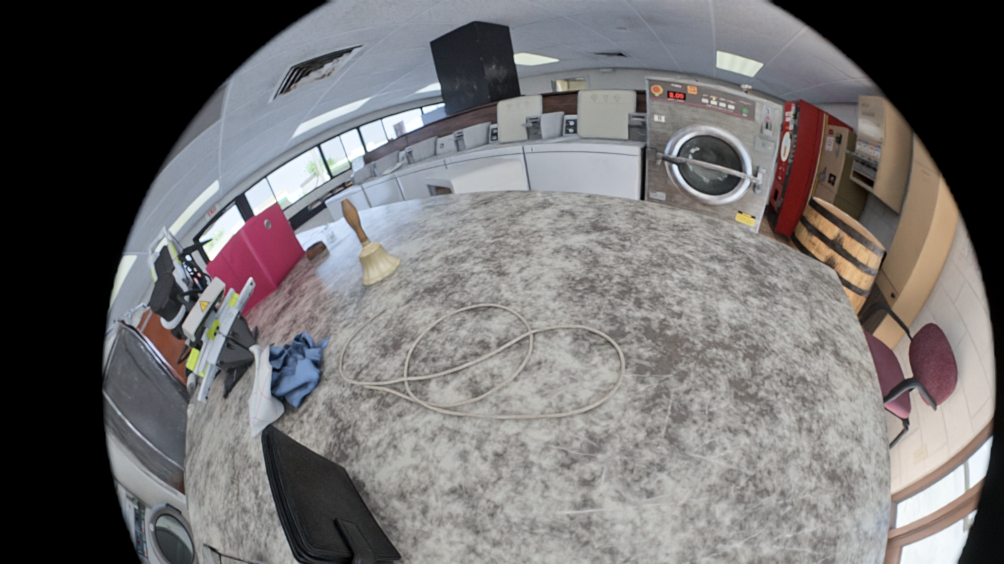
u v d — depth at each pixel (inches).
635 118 39.21
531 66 97.20
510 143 62.45
